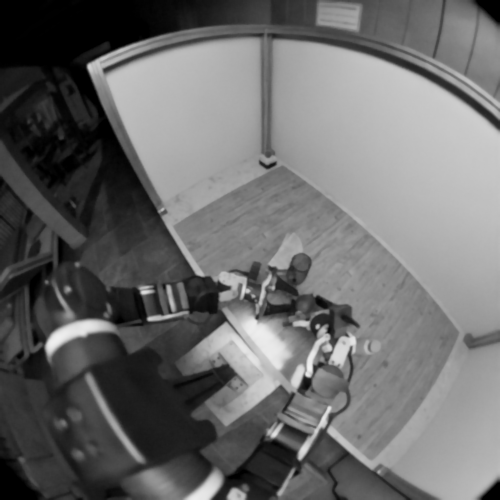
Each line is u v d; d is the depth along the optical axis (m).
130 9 1.064
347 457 0.743
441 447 0.217
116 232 1.689
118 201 1.914
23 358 0.729
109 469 0.051
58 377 0.097
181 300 0.415
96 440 0.063
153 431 0.098
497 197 0.259
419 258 0.637
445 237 0.491
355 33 0.279
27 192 0.853
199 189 0.925
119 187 2.041
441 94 0.254
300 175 0.964
